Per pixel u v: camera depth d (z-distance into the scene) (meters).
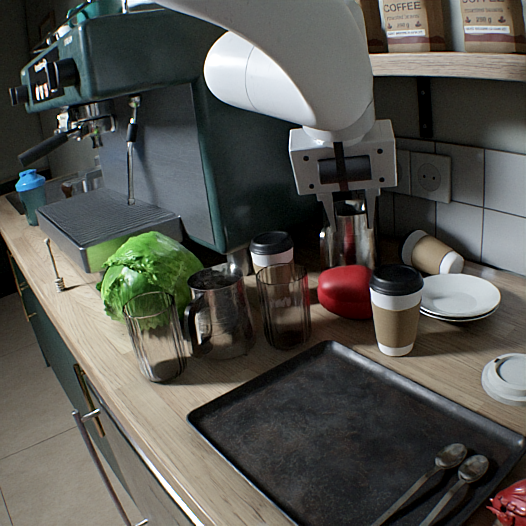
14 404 2.048
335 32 0.283
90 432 1.552
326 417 0.498
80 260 0.796
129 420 0.532
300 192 0.535
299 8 0.261
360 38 0.312
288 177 0.823
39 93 0.815
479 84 0.683
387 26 0.619
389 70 0.566
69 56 0.616
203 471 0.450
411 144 0.834
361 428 0.475
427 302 0.669
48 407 2.019
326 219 0.763
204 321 0.613
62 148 2.972
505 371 0.503
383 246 0.914
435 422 0.465
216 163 0.732
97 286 0.731
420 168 0.824
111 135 1.034
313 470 0.431
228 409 0.530
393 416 0.484
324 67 0.292
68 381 1.505
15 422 1.922
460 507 0.359
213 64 0.371
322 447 0.458
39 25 2.618
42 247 1.176
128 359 0.653
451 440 0.437
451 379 0.529
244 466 0.446
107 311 0.699
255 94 0.357
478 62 0.461
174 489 0.467
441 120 0.770
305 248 0.949
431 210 0.850
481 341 0.588
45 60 0.731
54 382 2.203
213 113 0.704
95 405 0.752
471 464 0.399
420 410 0.486
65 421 1.921
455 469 0.401
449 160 0.771
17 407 2.026
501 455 0.403
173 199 0.867
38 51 0.973
